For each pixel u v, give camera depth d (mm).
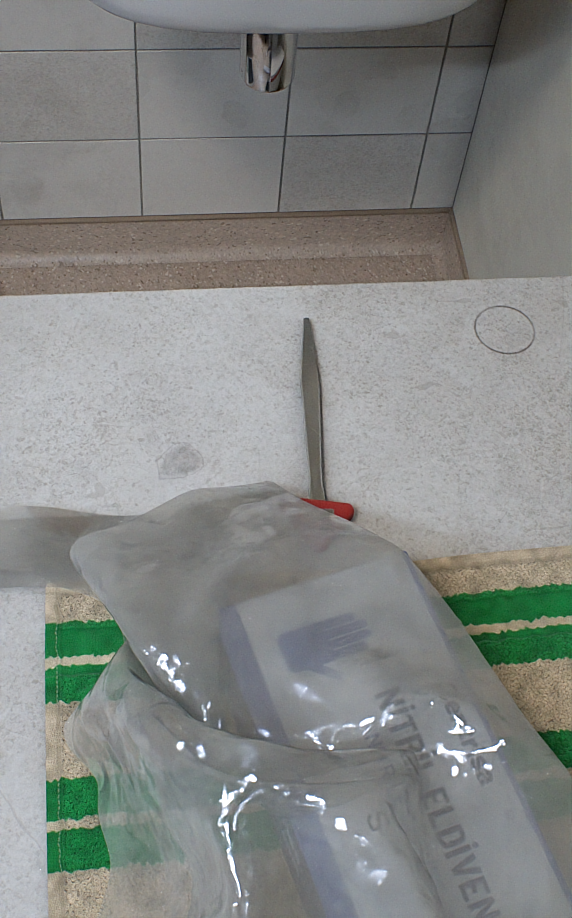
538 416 858
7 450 812
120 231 1844
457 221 1853
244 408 844
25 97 1609
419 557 792
